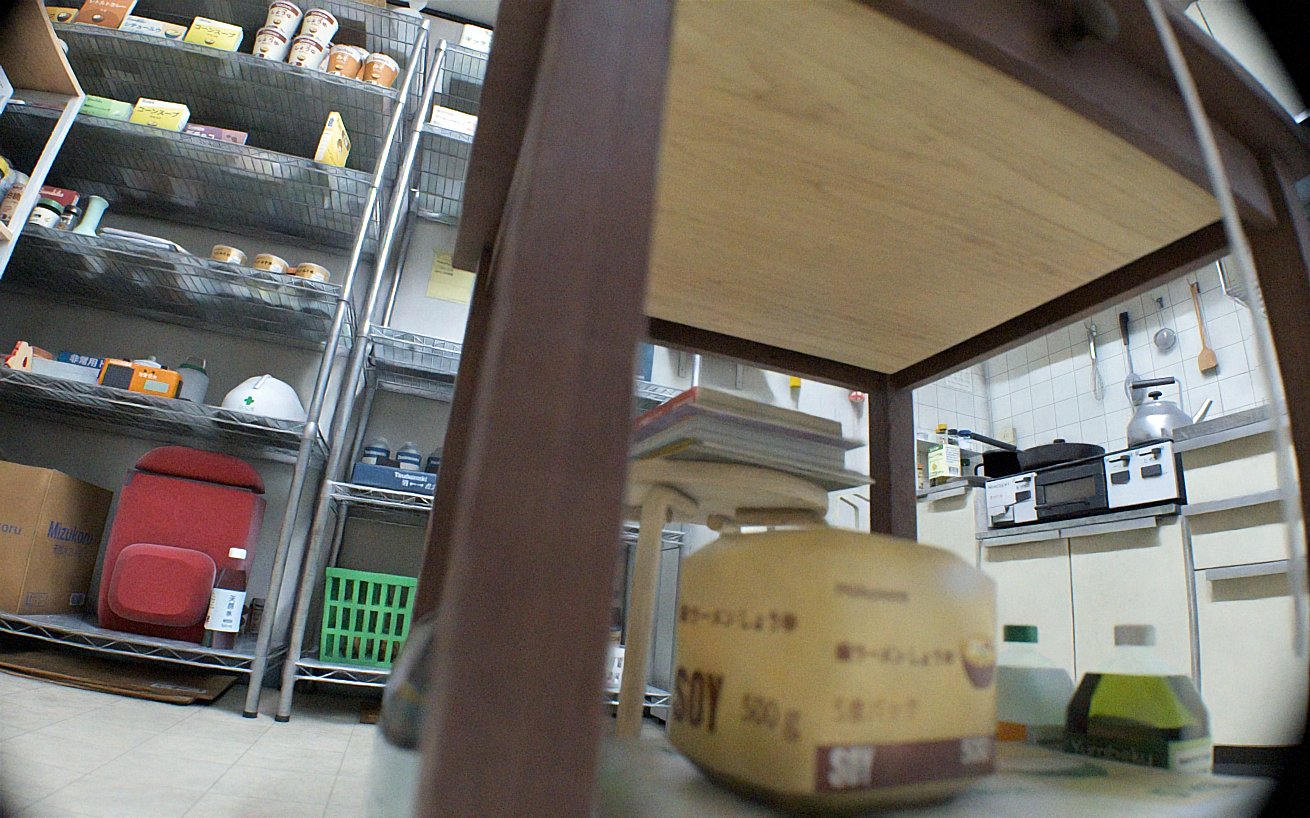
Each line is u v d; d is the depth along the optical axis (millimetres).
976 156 440
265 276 1464
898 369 812
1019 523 1845
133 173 1720
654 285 668
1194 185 426
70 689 1115
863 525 2296
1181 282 1913
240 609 1283
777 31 363
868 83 391
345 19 1747
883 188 487
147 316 1708
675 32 372
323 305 1628
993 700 321
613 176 207
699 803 290
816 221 537
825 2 340
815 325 720
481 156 579
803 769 265
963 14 326
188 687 1273
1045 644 1640
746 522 713
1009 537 1790
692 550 1756
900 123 420
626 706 551
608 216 202
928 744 291
